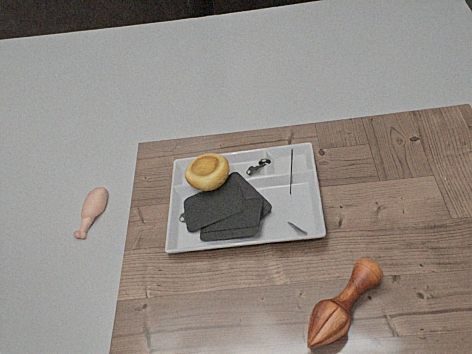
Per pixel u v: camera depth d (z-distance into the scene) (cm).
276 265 70.3
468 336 61.2
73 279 73.2
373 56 97.7
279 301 66.8
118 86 101.5
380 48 99.0
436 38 98.6
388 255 69.3
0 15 125.4
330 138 84.9
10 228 80.9
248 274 69.9
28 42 115.6
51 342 67.4
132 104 97.4
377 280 64.2
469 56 94.0
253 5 137.6
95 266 74.2
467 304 63.7
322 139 85.0
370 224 72.9
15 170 89.3
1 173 89.2
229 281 69.6
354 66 96.5
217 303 67.7
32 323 69.6
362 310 64.7
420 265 67.8
